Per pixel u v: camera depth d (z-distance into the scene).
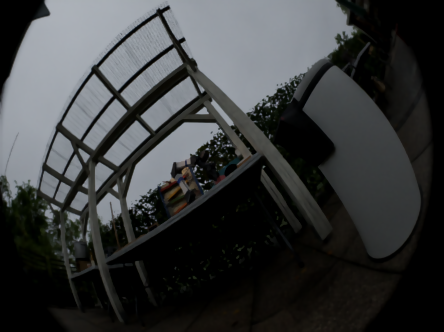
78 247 1.407
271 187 1.389
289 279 0.541
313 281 0.361
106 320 0.544
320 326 0.108
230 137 1.776
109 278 0.843
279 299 0.420
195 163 1.167
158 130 2.352
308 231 0.994
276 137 0.379
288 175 0.783
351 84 0.222
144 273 1.364
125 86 1.556
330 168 0.300
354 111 0.210
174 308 0.978
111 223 2.058
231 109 1.110
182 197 1.436
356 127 0.207
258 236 1.427
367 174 0.185
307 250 0.697
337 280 0.236
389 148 0.132
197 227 1.360
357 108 0.204
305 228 1.135
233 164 1.357
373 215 0.161
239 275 1.241
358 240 0.297
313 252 0.603
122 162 2.336
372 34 1.551
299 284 0.425
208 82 1.339
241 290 0.818
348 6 1.153
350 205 0.250
